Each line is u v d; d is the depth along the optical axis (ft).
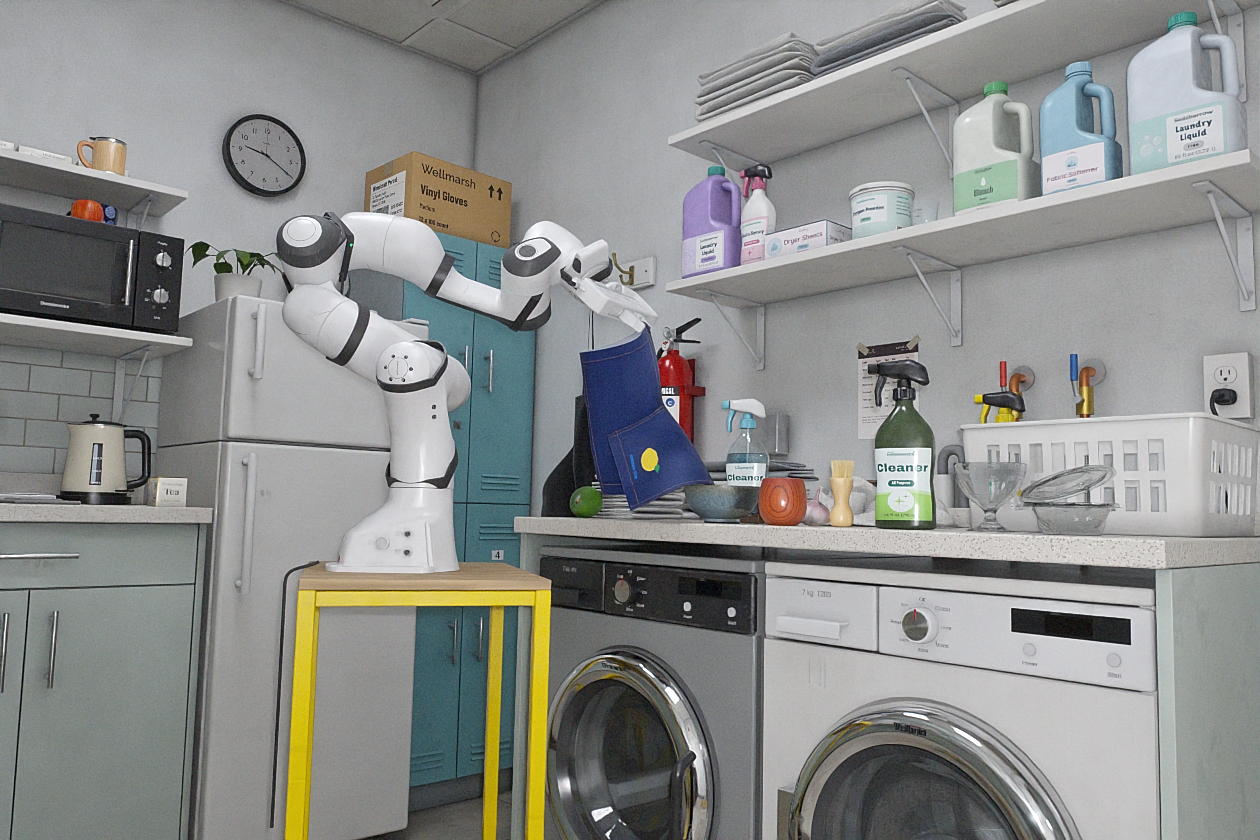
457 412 9.796
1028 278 6.399
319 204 10.459
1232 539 4.087
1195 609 3.704
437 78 11.580
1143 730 3.660
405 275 5.796
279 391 7.881
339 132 10.665
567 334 10.156
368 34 10.955
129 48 9.208
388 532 5.112
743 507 5.396
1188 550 3.684
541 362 10.465
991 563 5.485
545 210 10.643
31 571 6.805
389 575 4.832
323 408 8.134
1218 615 3.891
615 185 9.757
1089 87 5.562
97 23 9.024
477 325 10.020
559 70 10.663
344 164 10.686
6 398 8.364
